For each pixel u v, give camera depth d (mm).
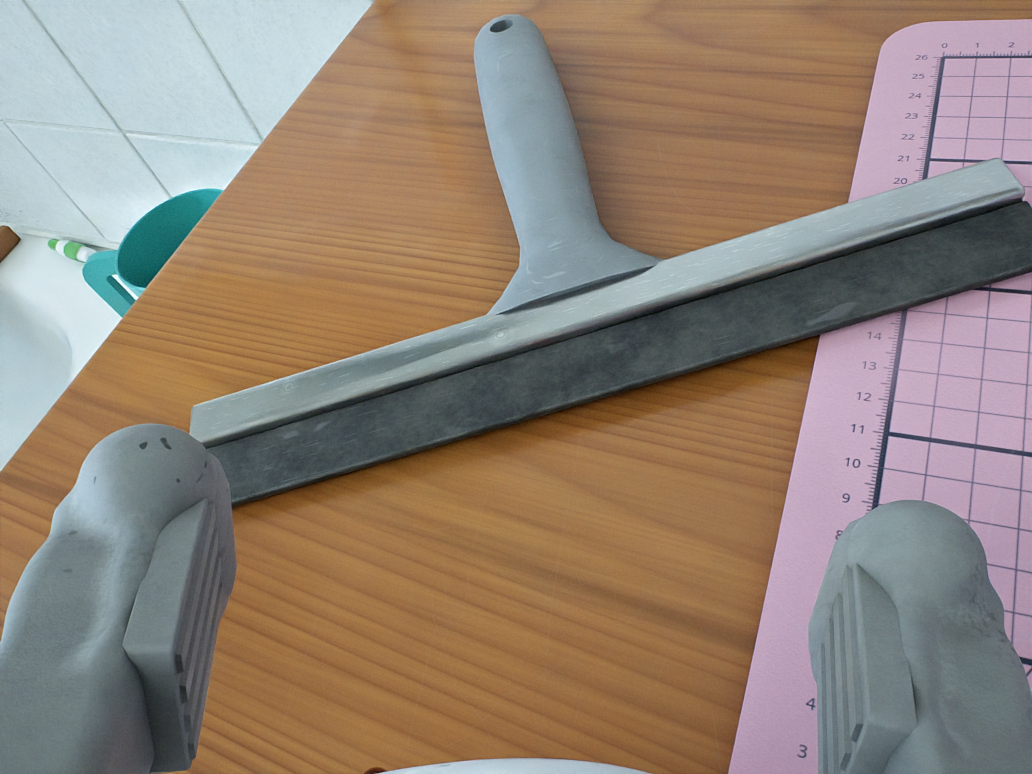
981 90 280
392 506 247
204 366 299
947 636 114
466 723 206
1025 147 262
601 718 199
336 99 376
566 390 245
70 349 836
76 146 760
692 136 306
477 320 263
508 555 229
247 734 218
